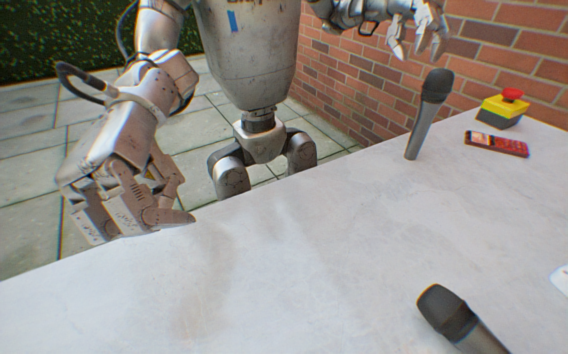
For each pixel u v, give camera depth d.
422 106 0.460
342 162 0.532
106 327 0.300
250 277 0.345
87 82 0.221
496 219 0.418
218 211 0.433
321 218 0.421
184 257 0.368
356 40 1.681
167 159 0.273
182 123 2.241
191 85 0.313
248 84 0.562
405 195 0.460
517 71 1.041
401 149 0.566
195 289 0.333
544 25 0.933
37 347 0.285
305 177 0.497
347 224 0.412
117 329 0.298
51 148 1.962
